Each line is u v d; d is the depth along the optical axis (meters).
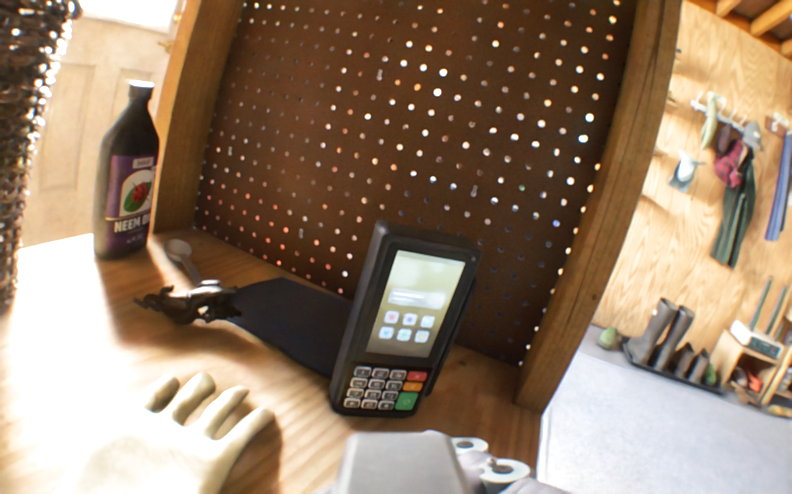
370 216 0.536
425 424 0.351
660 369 1.961
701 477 1.073
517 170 0.467
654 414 1.520
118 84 1.407
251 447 0.266
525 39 0.437
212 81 0.565
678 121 2.117
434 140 0.494
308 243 0.572
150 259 0.484
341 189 0.543
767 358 1.753
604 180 0.364
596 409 1.498
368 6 0.492
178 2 1.483
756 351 1.828
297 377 0.367
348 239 0.551
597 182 0.405
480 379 0.449
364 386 0.326
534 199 0.465
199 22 0.489
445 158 0.493
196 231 0.623
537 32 0.431
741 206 1.953
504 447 0.340
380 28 0.492
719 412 1.601
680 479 1.069
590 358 1.979
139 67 1.464
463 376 0.447
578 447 1.231
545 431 1.298
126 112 0.416
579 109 0.431
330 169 0.544
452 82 0.475
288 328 0.441
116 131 0.405
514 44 0.443
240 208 0.604
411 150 0.505
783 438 1.328
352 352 0.313
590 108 0.427
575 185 0.447
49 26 0.211
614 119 0.398
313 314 0.490
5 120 0.199
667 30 0.306
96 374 0.266
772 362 1.738
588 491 1.010
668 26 0.305
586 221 0.401
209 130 0.606
